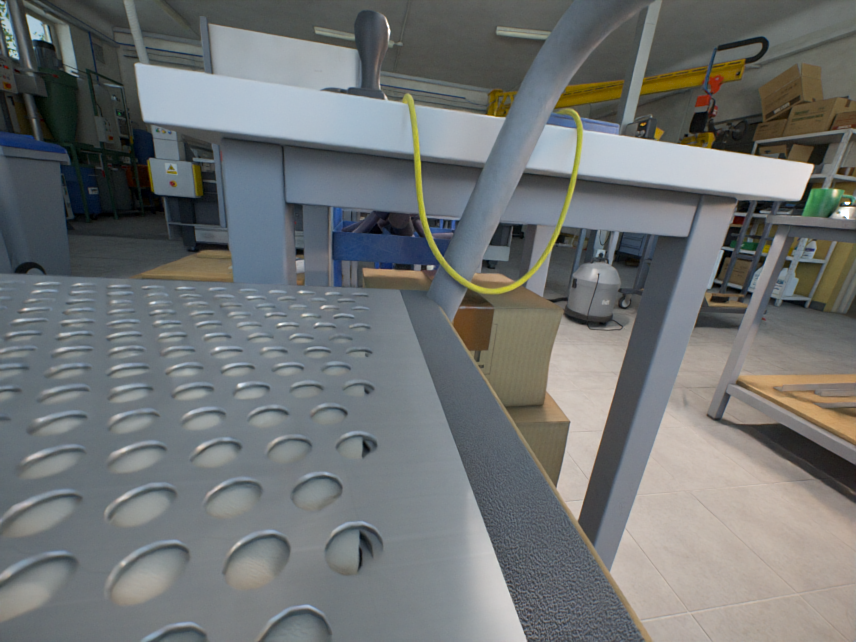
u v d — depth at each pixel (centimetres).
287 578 5.4
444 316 20.2
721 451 132.6
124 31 646.6
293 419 9.0
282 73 206.9
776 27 439.1
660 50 534.3
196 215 383.0
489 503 7.9
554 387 168.3
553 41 18.8
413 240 76.4
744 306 285.3
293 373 11.6
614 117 736.2
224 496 6.9
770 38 450.8
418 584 5.5
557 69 19.4
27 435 7.7
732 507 106.6
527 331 43.5
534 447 45.6
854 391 142.2
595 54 568.7
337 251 74.2
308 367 11.7
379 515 6.6
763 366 219.0
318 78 210.9
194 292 18.0
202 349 12.2
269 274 27.3
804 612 79.0
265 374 11.0
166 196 363.9
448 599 5.3
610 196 30.6
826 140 379.0
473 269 23.0
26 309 14.2
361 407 9.8
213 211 384.7
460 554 6.0
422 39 574.9
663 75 485.2
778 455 133.4
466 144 24.1
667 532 95.9
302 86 210.7
